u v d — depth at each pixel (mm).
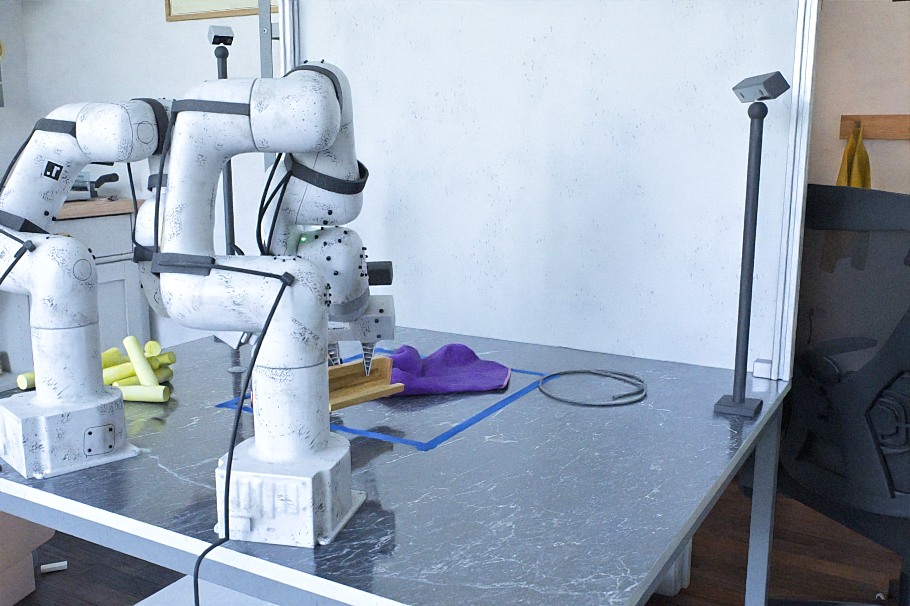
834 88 3741
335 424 1270
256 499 894
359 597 813
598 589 814
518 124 1698
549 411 1331
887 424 1523
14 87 3063
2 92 2998
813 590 2207
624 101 1588
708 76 1509
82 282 1091
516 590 812
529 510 983
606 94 1604
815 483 1649
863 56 3666
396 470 1098
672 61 1534
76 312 1092
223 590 1749
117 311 2806
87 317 1105
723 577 2270
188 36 2690
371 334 1221
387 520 957
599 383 1480
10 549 2107
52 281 1071
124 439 1162
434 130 1794
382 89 1837
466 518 963
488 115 1730
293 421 917
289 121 935
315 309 906
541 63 1655
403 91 1812
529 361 1620
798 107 1422
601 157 1627
